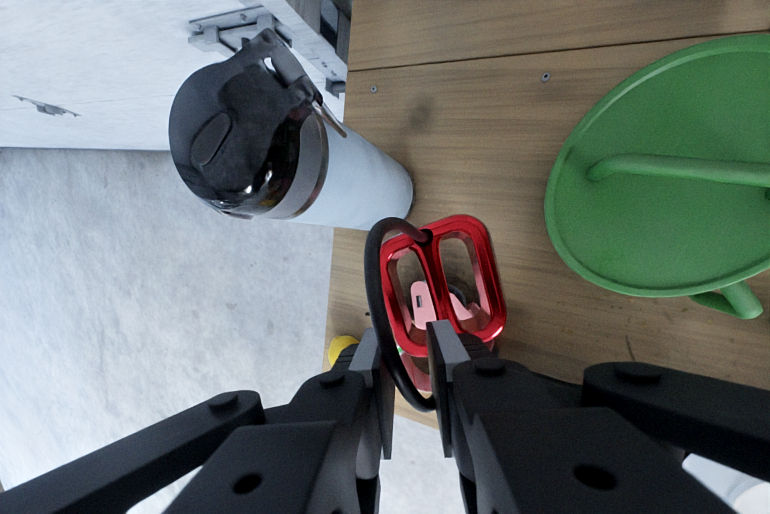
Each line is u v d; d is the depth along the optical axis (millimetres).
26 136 1801
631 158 166
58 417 3564
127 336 2412
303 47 510
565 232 217
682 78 175
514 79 300
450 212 356
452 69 321
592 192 205
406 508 1591
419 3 319
